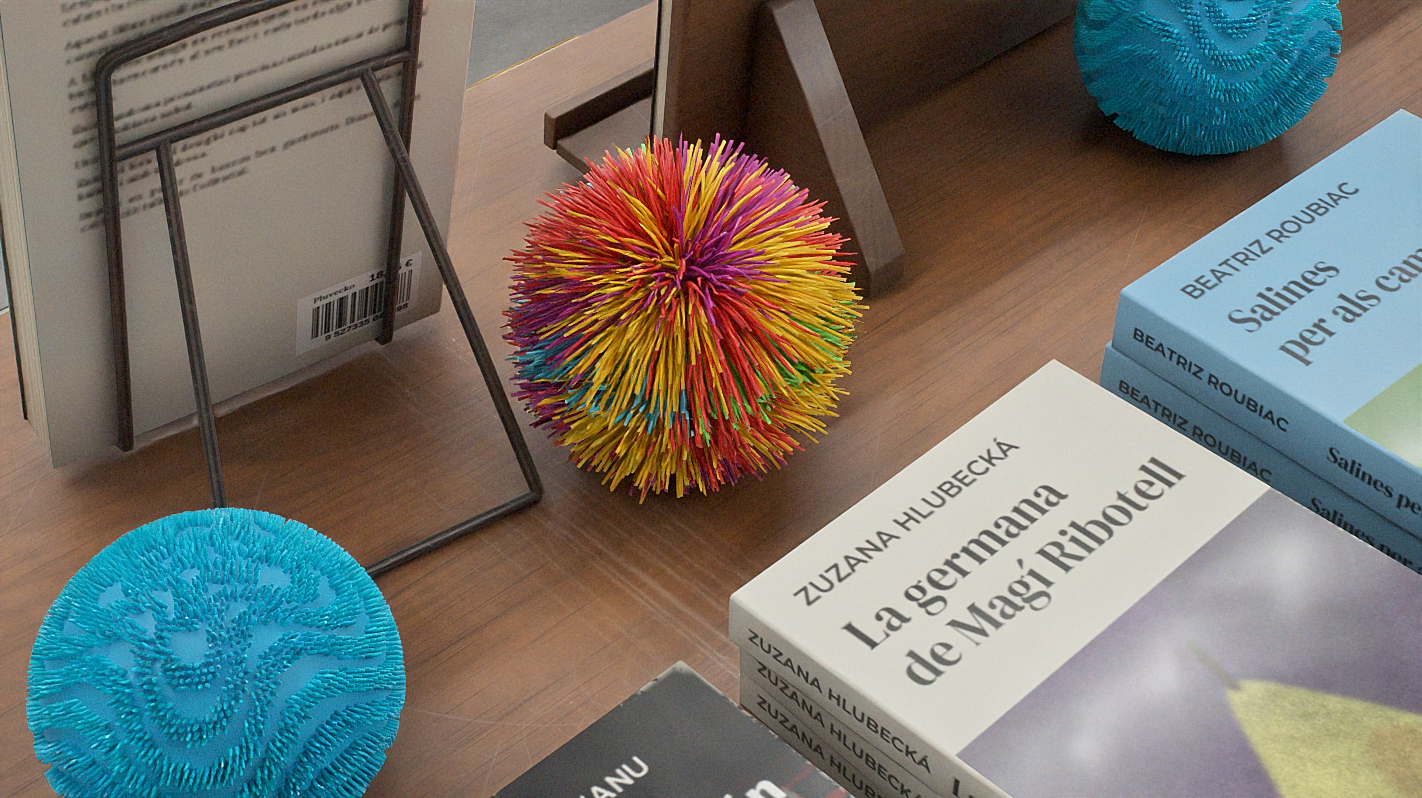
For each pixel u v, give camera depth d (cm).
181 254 60.9
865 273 76.2
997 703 56.8
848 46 79.6
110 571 56.8
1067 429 64.4
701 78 74.5
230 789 55.1
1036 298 77.1
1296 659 58.0
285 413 72.3
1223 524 61.6
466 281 77.4
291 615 55.7
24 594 66.2
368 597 58.5
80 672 55.6
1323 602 59.5
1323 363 64.5
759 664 61.0
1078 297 77.2
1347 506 64.1
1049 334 75.7
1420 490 61.5
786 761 56.6
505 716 63.0
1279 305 66.5
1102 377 69.3
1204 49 78.8
